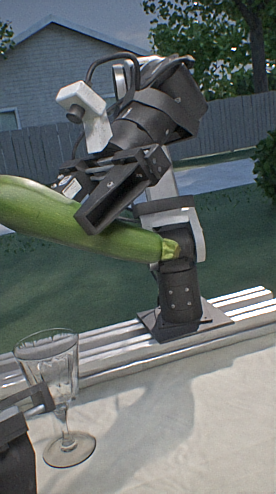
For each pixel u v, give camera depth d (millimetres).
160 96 495
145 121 484
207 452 525
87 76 466
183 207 744
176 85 514
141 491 484
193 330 724
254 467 492
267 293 837
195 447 536
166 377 691
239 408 593
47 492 503
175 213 741
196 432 561
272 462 495
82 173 498
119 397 658
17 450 282
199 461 513
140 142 476
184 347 738
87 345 757
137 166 432
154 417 602
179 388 658
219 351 742
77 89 433
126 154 435
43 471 535
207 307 802
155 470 510
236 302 821
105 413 626
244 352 727
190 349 735
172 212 742
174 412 606
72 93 435
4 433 275
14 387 664
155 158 426
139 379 697
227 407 599
